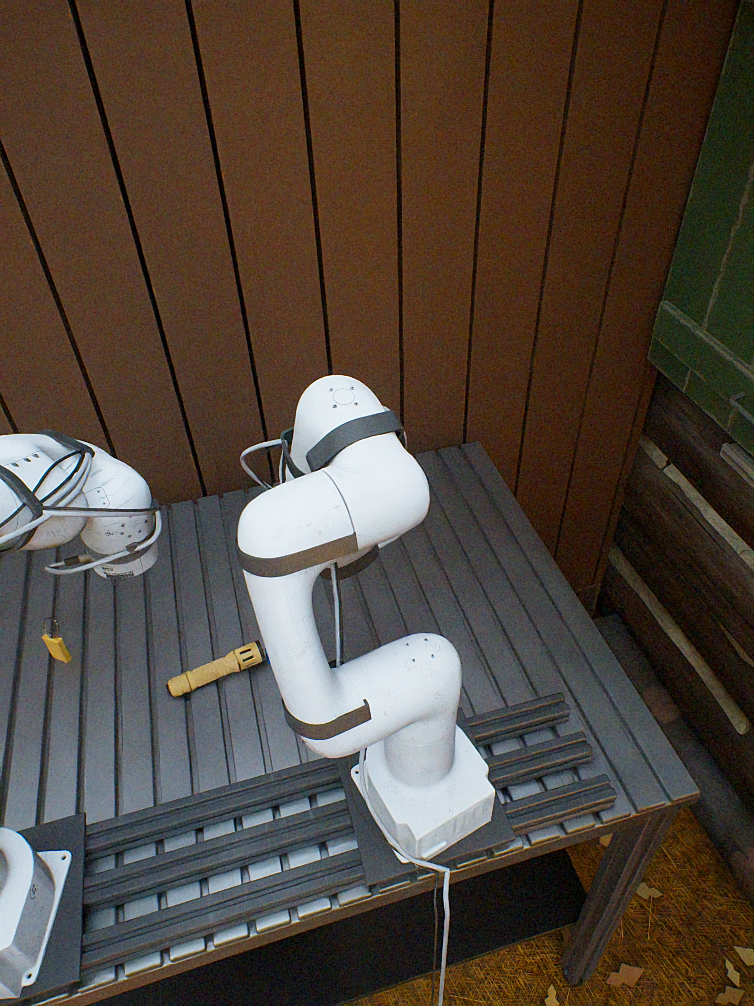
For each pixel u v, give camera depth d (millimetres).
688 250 1298
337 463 630
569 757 926
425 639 714
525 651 1081
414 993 1484
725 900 1593
